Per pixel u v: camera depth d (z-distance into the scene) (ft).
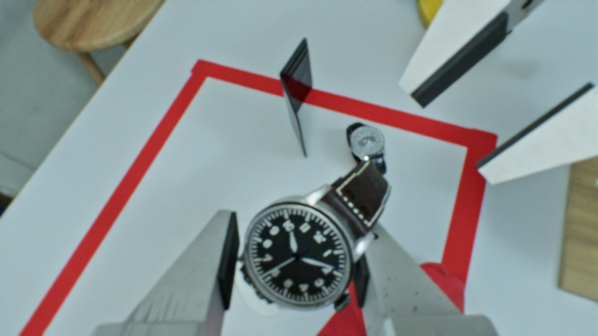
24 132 3.296
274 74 1.741
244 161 1.540
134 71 1.874
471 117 1.495
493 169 0.286
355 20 1.835
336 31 1.817
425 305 0.300
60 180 1.620
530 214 1.286
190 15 2.018
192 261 0.345
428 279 0.325
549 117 0.268
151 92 1.791
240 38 1.883
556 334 1.113
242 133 1.608
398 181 1.408
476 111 1.505
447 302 0.303
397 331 0.266
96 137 1.706
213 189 1.498
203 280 0.324
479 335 0.264
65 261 1.437
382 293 0.311
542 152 0.267
